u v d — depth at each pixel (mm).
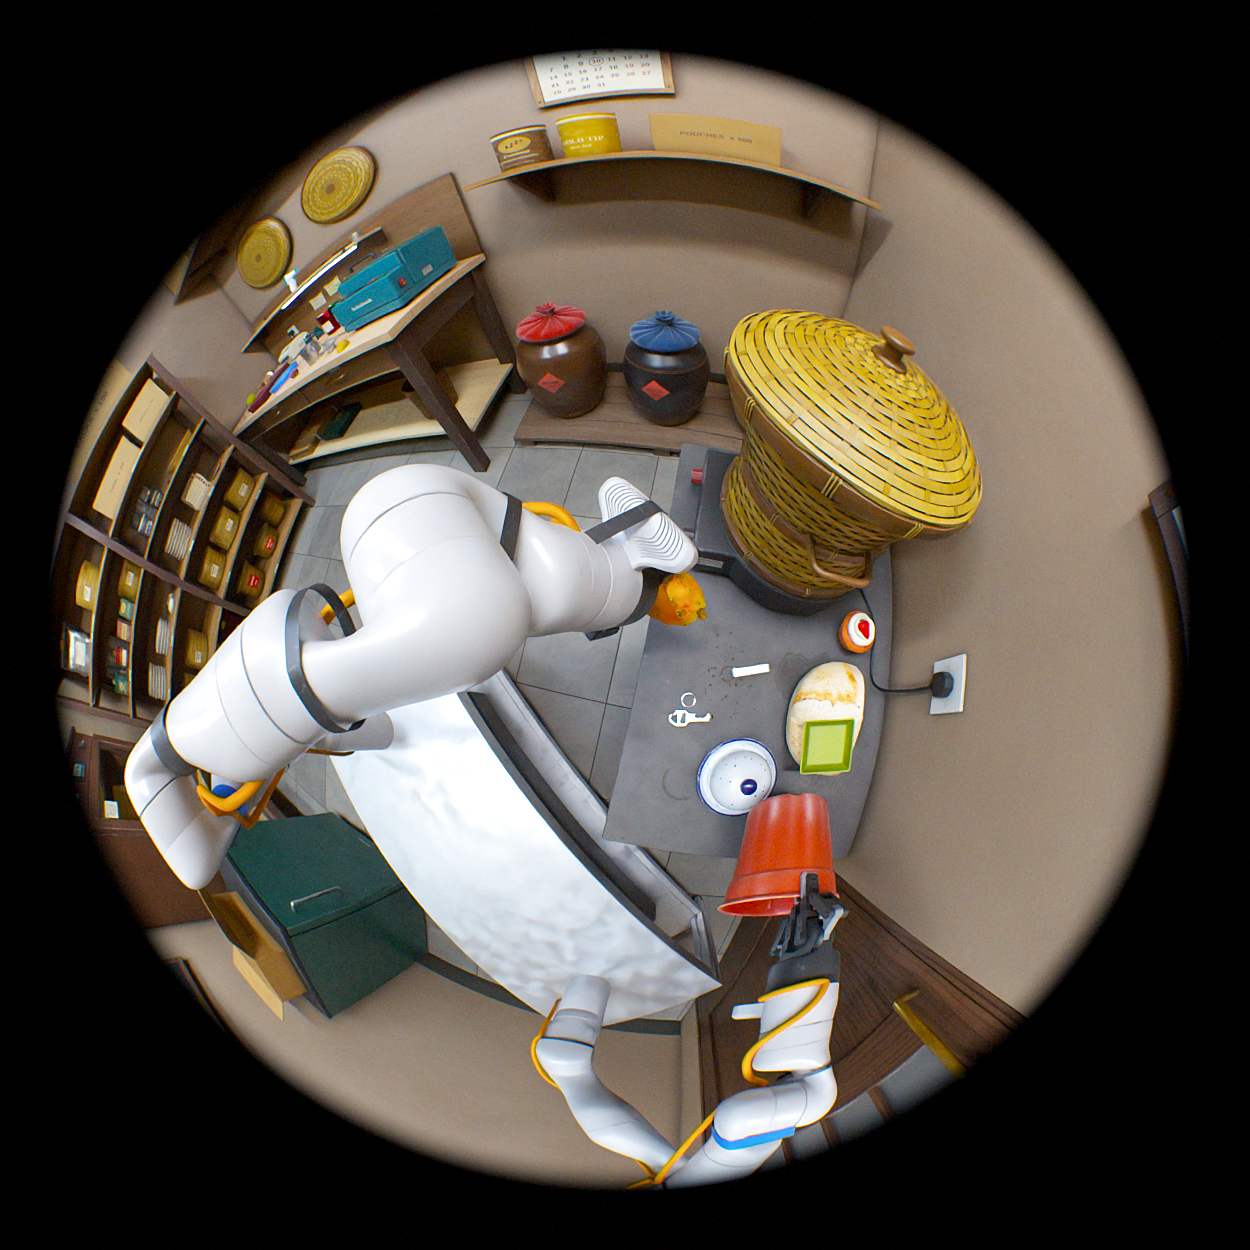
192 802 60
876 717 578
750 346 274
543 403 1228
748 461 448
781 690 616
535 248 721
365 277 454
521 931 541
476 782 629
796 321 263
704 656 644
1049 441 106
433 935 969
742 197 370
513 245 693
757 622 648
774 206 365
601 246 716
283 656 92
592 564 220
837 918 203
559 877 571
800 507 372
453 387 1219
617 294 956
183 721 56
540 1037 251
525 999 476
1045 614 174
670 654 651
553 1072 165
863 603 632
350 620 153
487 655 129
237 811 114
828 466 252
